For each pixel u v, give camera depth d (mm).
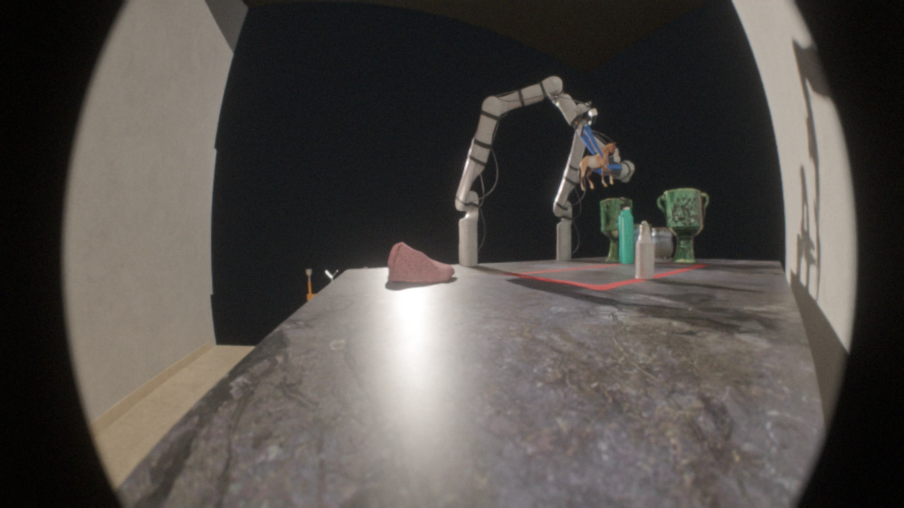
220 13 1208
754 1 204
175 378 1007
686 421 75
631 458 68
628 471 63
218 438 66
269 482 57
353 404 118
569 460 77
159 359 900
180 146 1168
